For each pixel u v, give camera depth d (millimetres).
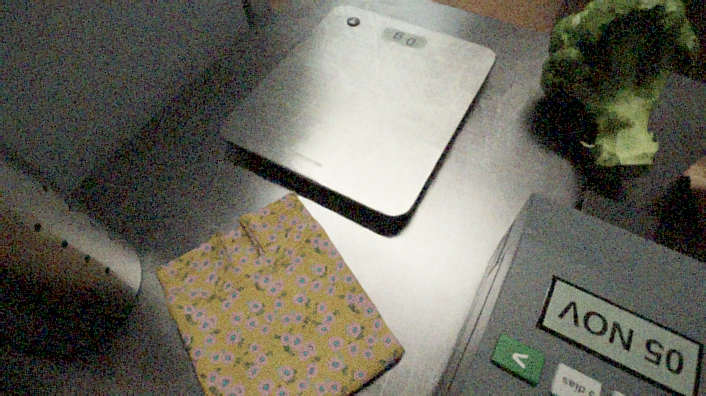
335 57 459
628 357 186
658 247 245
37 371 307
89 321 294
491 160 401
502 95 450
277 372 291
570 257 217
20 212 222
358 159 378
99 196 396
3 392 299
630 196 373
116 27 420
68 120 417
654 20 310
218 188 395
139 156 422
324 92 429
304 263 339
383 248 354
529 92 451
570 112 433
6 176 216
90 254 281
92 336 306
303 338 305
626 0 309
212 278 340
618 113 336
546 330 195
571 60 351
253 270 338
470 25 522
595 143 372
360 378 287
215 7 529
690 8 1270
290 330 309
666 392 178
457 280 335
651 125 419
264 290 327
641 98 344
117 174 410
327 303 318
